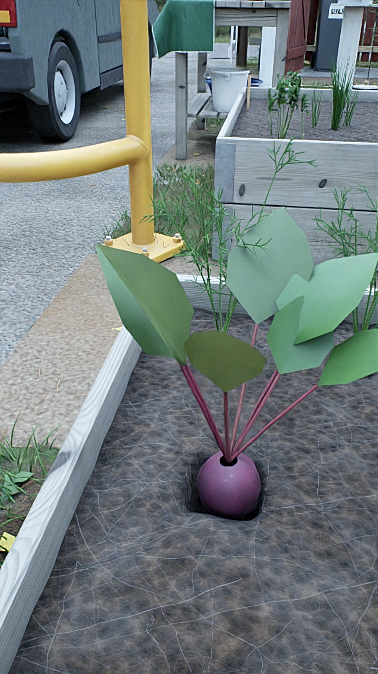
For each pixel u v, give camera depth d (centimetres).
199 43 280.2
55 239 209.8
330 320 50.6
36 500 47.4
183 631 42.7
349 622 43.4
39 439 114.7
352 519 52.1
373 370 45.5
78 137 363.7
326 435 62.1
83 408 58.0
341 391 69.4
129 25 160.4
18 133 373.0
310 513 52.7
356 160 169.1
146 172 182.1
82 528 51.0
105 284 177.1
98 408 58.3
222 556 48.7
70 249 201.5
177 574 47.2
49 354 142.1
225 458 53.7
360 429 62.9
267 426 52.0
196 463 59.4
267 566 47.8
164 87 572.1
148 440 61.4
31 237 211.3
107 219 229.2
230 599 44.9
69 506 50.9
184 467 58.2
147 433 62.4
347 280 53.5
